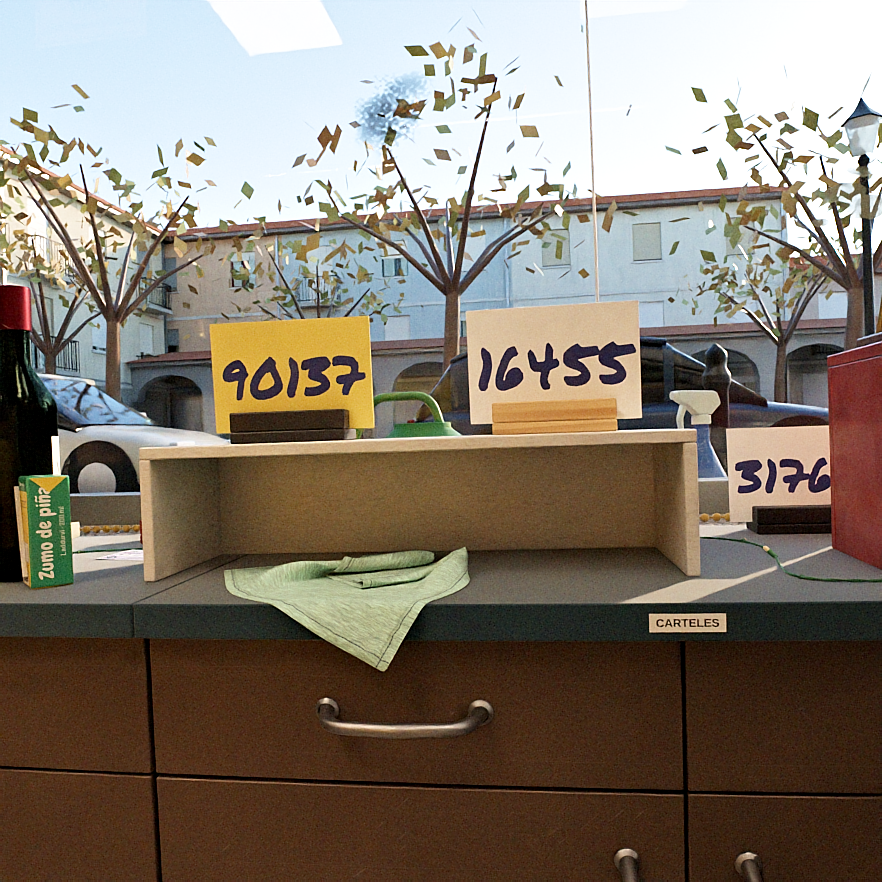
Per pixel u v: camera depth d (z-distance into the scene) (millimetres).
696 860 561
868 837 543
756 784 554
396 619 561
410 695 589
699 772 559
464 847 586
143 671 621
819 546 756
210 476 821
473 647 581
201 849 617
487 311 726
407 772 591
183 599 611
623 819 568
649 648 563
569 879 574
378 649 556
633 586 602
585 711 570
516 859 580
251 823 610
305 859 604
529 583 629
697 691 558
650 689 563
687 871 570
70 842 634
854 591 553
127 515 1186
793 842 551
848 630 524
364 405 745
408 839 592
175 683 617
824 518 839
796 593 554
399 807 592
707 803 559
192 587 660
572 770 573
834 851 547
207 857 616
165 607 595
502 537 808
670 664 561
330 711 580
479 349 731
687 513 631
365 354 740
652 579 626
